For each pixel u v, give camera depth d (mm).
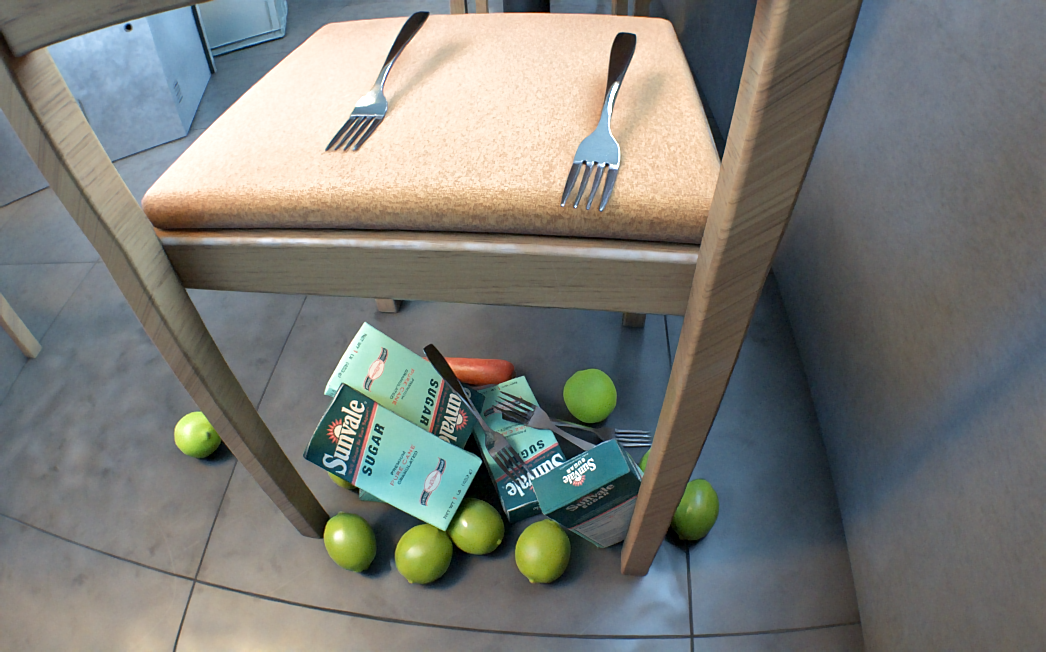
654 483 438
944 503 422
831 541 609
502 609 578
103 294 958
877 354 580
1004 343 361
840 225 683
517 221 318
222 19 1850
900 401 523
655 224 309
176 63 1384
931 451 456
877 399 573
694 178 318
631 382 794
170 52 1335
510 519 642
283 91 436
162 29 1274
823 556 597
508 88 410
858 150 621
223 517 648
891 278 553
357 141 360
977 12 356
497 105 389
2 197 1253
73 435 724
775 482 673
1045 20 274
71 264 1036
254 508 660
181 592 571
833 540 610
